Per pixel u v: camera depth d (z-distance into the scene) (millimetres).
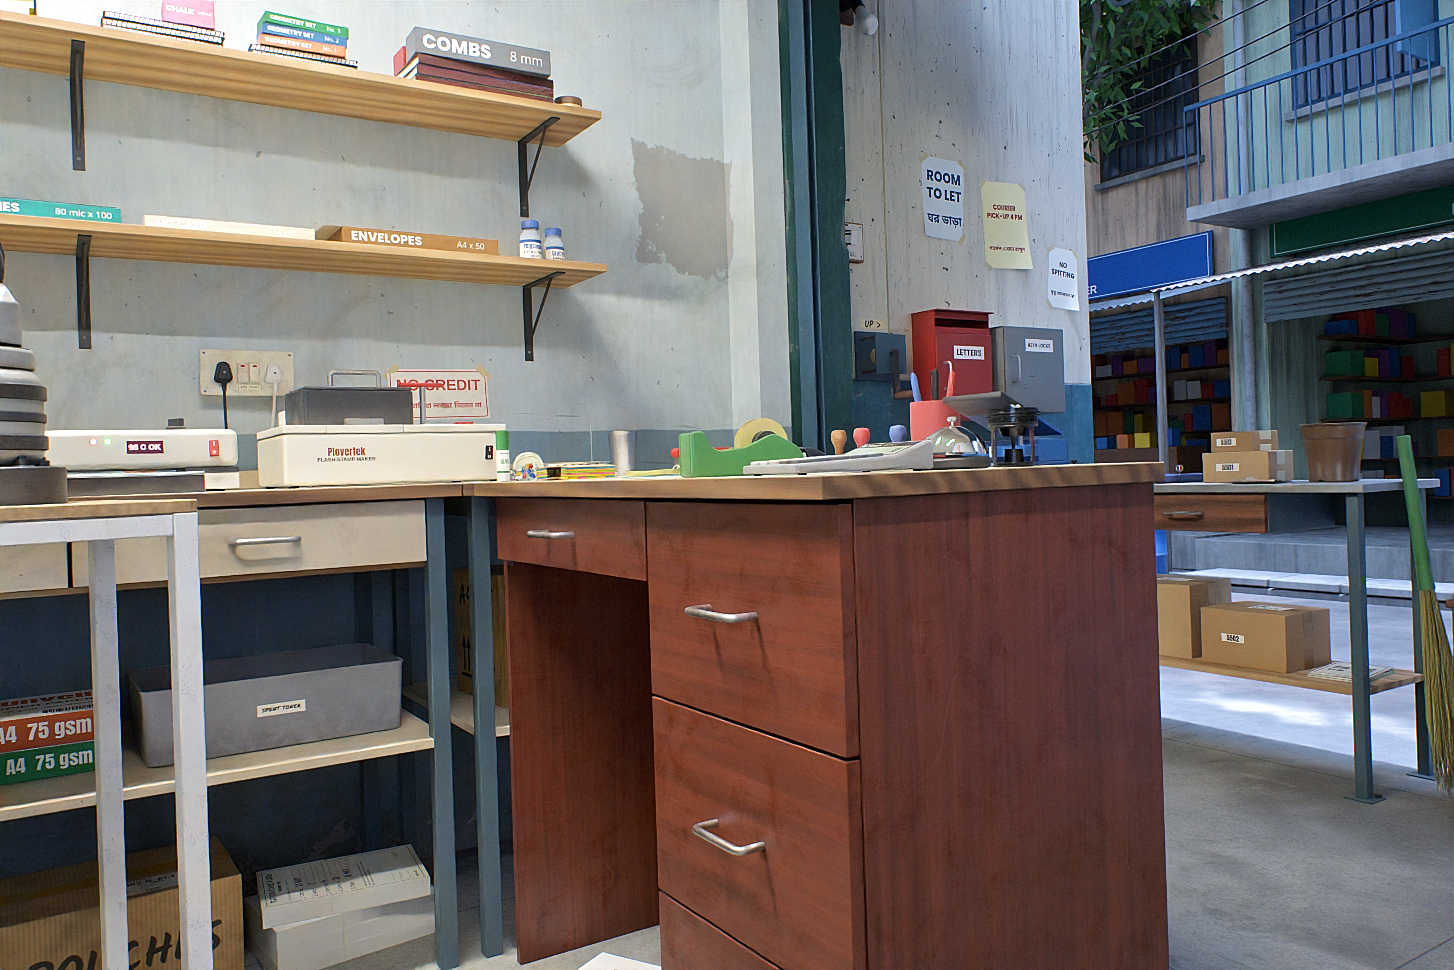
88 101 2154
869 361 3249
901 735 1121
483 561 1970
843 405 3016
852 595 1091
